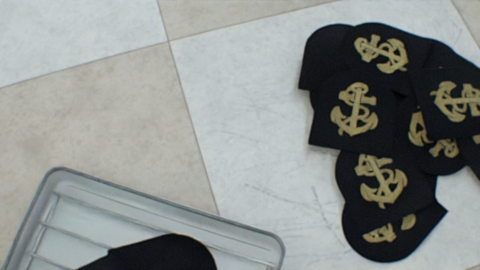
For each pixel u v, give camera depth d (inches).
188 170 20.44
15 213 19.61
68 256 18.81
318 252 19.14
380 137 20.56
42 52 22.70
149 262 18.44
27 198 19.88
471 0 24.07
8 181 20.16
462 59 22.33
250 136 21.05
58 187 19.91
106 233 19.20
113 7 23.71
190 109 21.53
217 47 22.79
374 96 21.22
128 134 21.05
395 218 19.42
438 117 20.64
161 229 19.02
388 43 22.41
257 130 21.16
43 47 22.81
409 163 20.18
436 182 20.21
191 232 19.27
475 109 20.86
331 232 19.45
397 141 20.54
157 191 20.07
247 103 21.66
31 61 22.50
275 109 21.55
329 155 20.73
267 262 18.56
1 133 21.03
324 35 22.64
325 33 22.69
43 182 18.94
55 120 21.30
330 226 19.55
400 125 20.85
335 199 19.99
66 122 21.26
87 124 21.23
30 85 21.99
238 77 22.17
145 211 19.58
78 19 23.44
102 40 22.94
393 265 18.93
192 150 20.78
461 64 22.21
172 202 18.69
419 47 22.35
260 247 19.06
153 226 19.06
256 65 22.42
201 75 22.20
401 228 19.37
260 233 18.34
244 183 20.23
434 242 19.28
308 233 19.44
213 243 19.10
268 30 23.17
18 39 23.00
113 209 19.59
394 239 19.23
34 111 21.47
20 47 22.82
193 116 21.40
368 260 19.02
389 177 20.02
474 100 21.02
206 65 22.41
